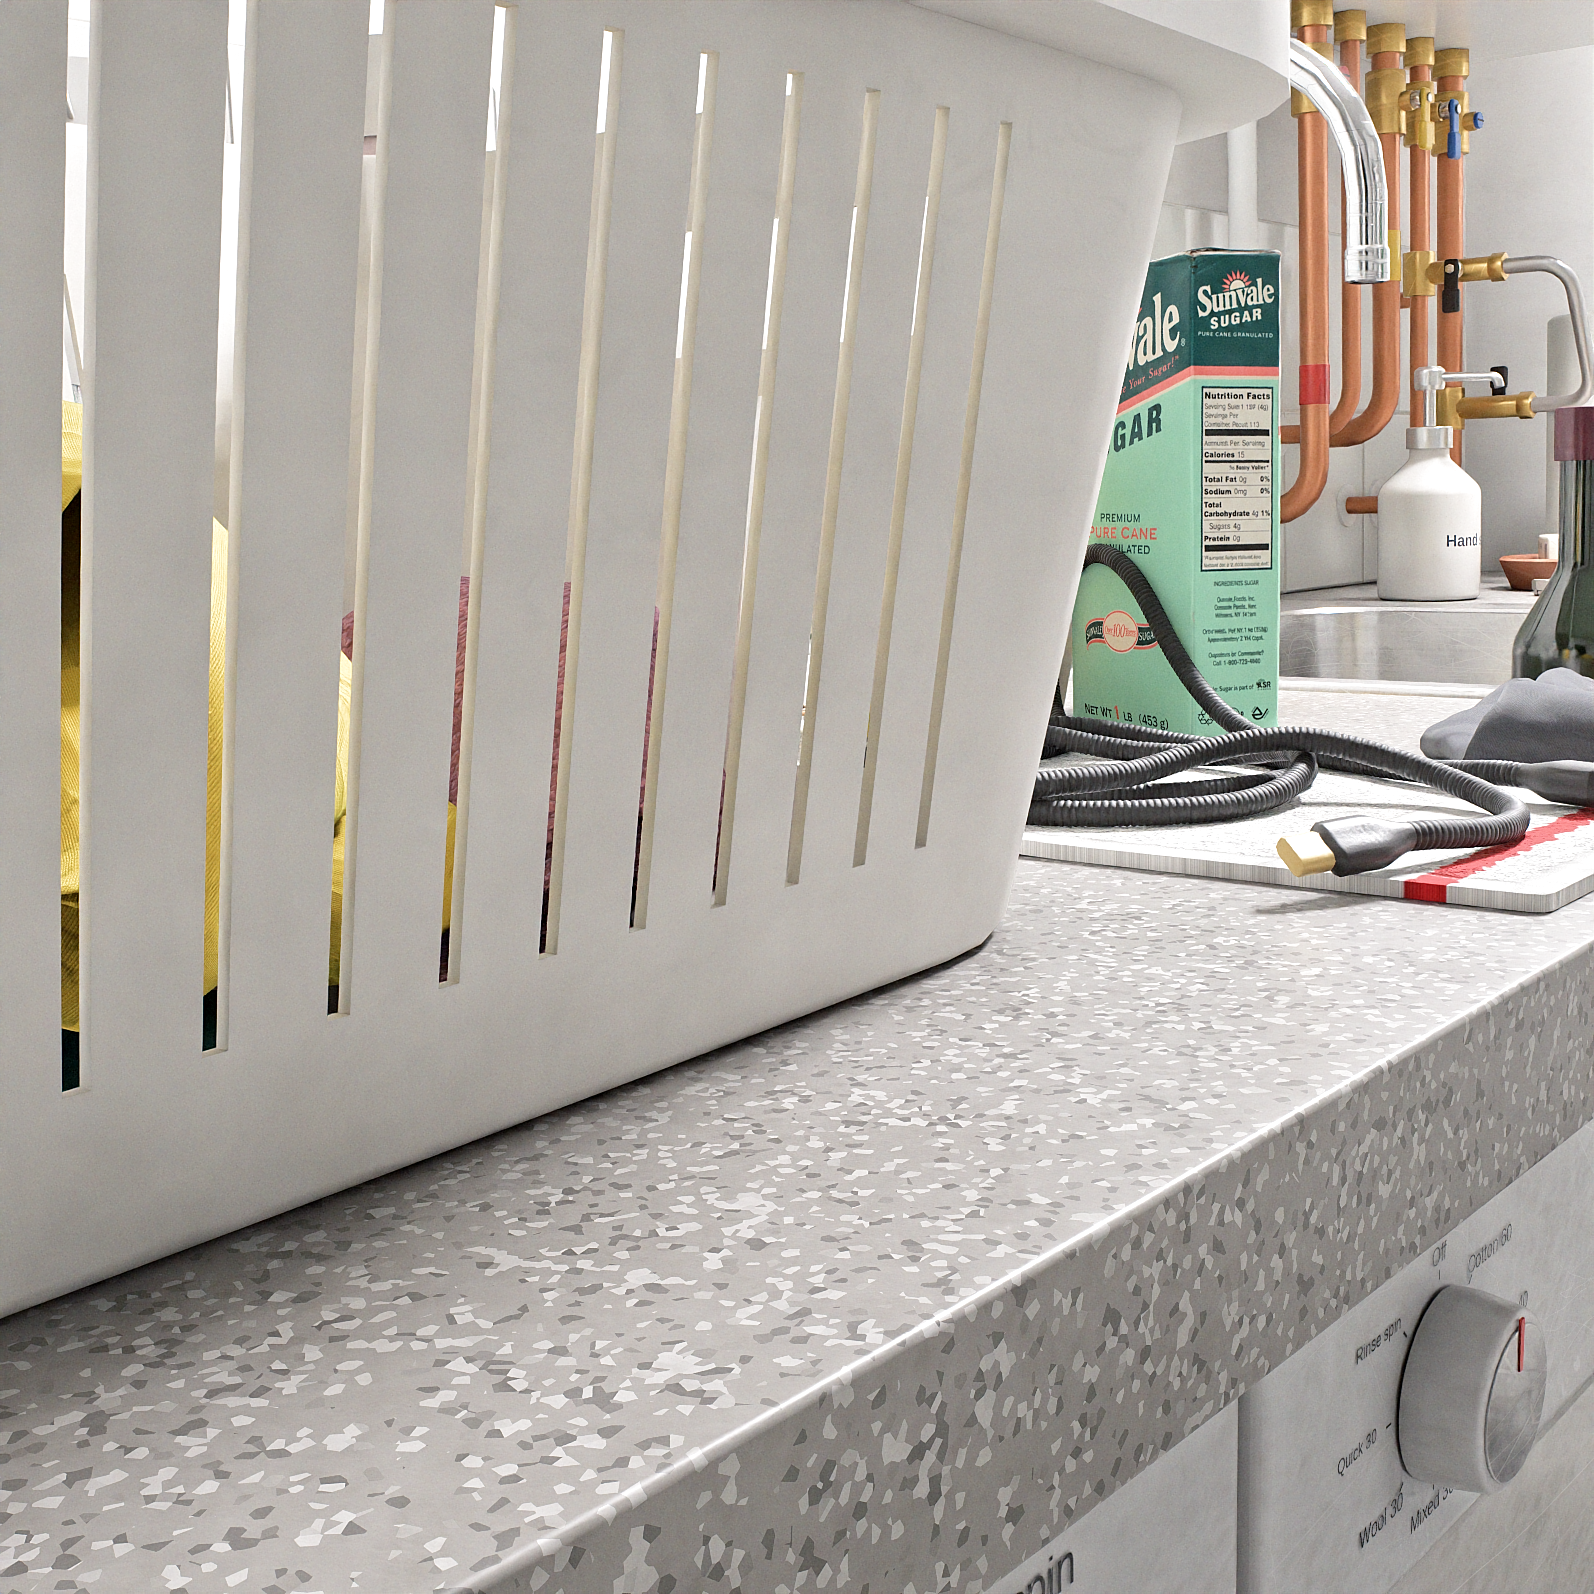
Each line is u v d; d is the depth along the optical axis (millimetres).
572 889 294
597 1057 308
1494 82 1800
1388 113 1507
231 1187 253
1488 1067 352
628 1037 313
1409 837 446
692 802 312
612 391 275
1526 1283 511
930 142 320
